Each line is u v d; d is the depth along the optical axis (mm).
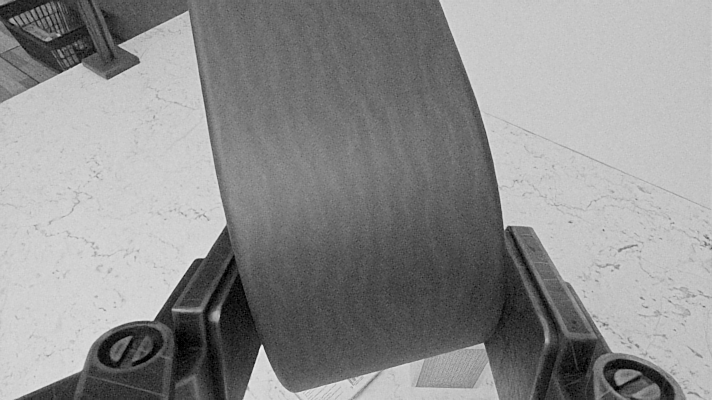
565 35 548
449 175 87
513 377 93
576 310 81
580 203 570
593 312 475
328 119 87
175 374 74
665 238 538
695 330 464
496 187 88
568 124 612
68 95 683
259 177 84
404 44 92
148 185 572
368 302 90
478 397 417
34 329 449
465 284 93
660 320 470
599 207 566
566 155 625
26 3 2151
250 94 88
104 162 596
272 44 92
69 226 529
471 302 96
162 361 70
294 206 84
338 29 93
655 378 73
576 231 542
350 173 85
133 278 488
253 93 88
